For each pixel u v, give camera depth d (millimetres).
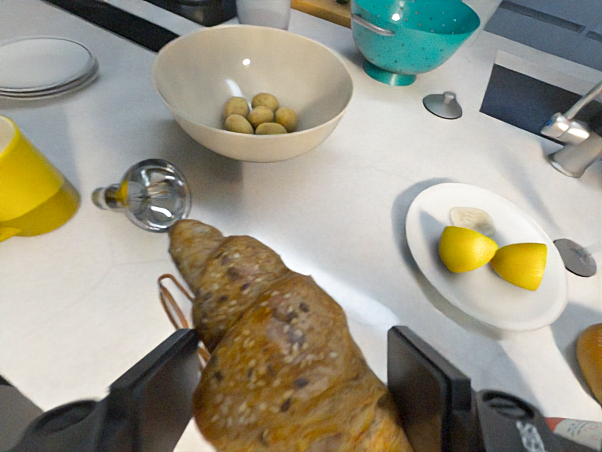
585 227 379
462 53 646
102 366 222
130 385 60
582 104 382
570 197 410
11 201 230
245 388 73
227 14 593
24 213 245
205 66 379
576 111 391
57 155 332
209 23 560
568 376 264
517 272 276
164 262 276
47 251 267
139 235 288
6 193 224
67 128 358
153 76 288
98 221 291
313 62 392
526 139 480
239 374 74
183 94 352
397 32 407
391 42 425
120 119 380
